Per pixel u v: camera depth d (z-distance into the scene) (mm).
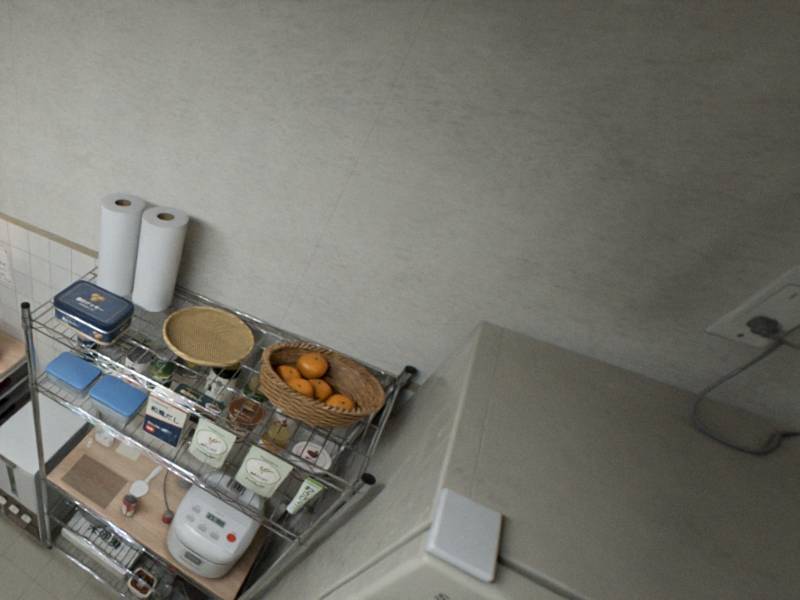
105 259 1118
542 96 647
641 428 662
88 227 1319
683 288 680
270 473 1016
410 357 989
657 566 519
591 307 756
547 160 683
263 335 1184
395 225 853
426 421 792
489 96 678
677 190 626
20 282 1689
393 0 677
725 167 591
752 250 619
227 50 843
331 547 908
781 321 636
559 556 523
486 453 622
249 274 1100
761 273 626
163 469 1775
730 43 535
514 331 811
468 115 704
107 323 1011
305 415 892
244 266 1094
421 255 858
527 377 729
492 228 771
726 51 540
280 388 895
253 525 1379
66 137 1174
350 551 777
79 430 1946
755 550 536
